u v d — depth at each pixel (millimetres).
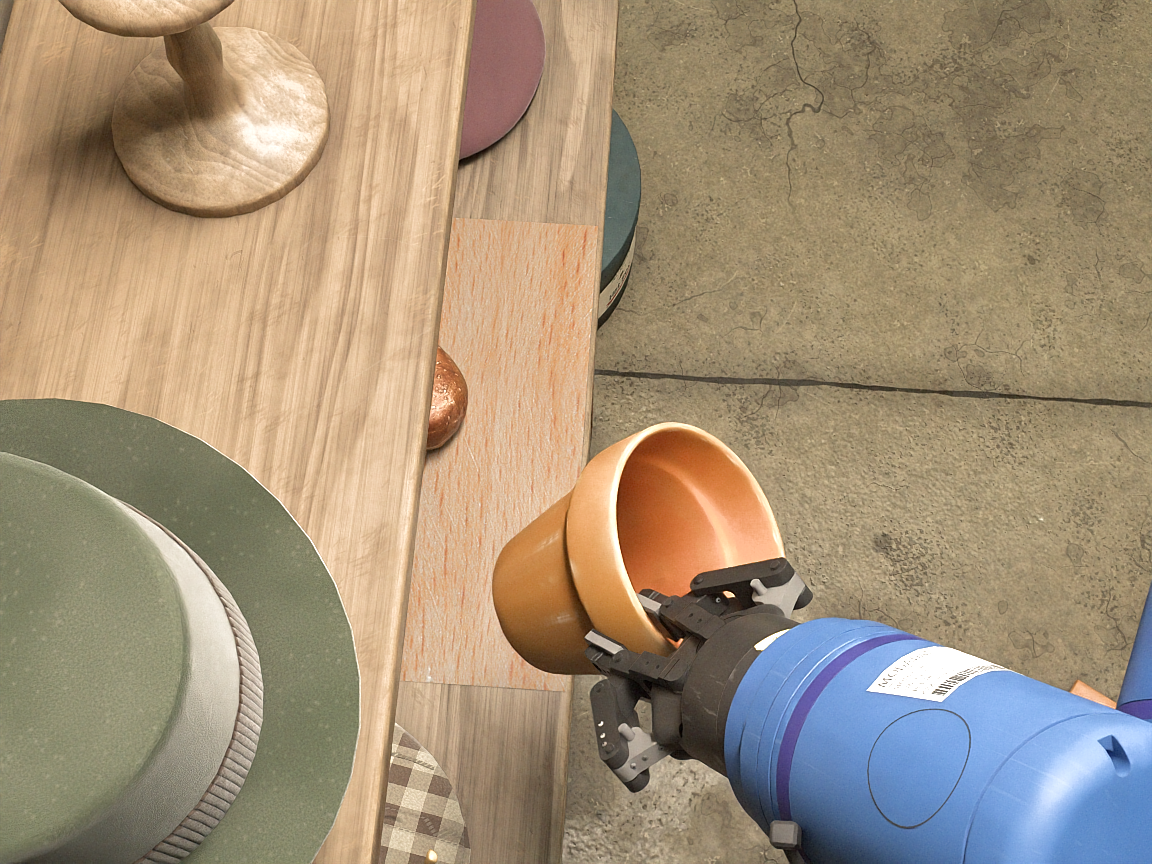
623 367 1932
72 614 527
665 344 1944
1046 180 2038
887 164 2048
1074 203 2024
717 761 625
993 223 2012
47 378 789
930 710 507
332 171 837
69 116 852
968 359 1935
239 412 782
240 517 617
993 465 1879
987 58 2114
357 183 834
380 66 864
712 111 2081
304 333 799
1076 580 1822
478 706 1143
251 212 827
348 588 745
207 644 536
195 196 816
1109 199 2026
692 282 1979
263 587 609
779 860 1697
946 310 1963
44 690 517
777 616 650
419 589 1178
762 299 1969
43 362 793
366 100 856
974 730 487
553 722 1138
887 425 1900
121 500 624
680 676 667
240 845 571
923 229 2009
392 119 851
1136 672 602
